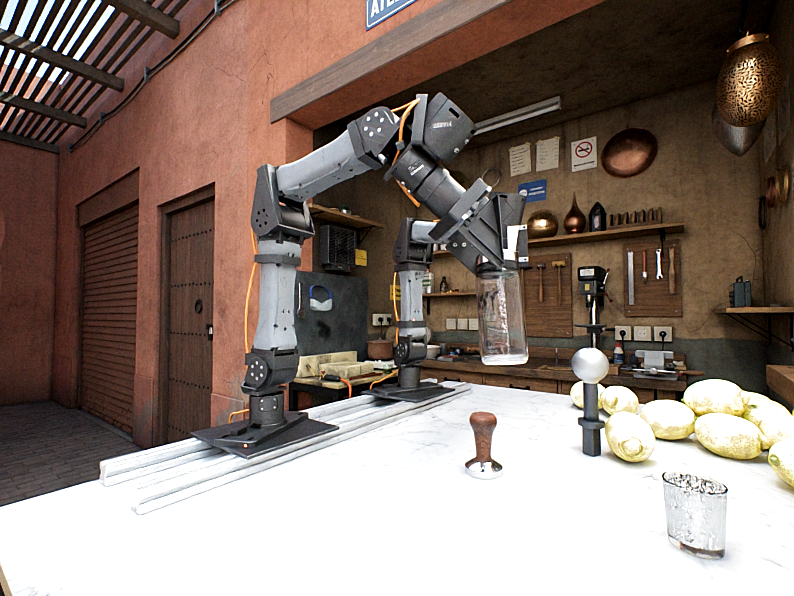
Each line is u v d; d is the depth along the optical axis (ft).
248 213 7.837
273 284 2.159
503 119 8.011
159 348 10.619
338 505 1.595
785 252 4.977
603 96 7.358
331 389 6.362
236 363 7.968
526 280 8.708
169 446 2.042
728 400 2.190
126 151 12.212
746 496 1.659
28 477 8.894
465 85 6.986
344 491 1.721
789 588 1.105
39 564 1.225
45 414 14.509
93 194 14.224
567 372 6.348
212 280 9.241
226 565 1.216
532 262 8.636
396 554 1.268
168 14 9.839
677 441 2.374
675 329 7.069
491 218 1.737
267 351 2.147
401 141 1.697
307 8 6.846
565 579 1.146
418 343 3.318
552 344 8.385
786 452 1.693
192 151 9.425
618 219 7.248
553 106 7.411
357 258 8.642
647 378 5.660
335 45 6.373
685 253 7.008
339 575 1.168
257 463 1.946
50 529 1.425
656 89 7.135
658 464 2.014
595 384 2.139
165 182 10.344
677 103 7.137
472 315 9.567
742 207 6.549
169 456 1.988
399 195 10.012
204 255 9.526
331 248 7.963
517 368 6.858
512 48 6.017
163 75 10.606
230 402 7.998
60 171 17.246
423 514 1.521
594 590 1.100
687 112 7.043
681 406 2.346
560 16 4.748
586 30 5.640
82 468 9.380
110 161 13.128
